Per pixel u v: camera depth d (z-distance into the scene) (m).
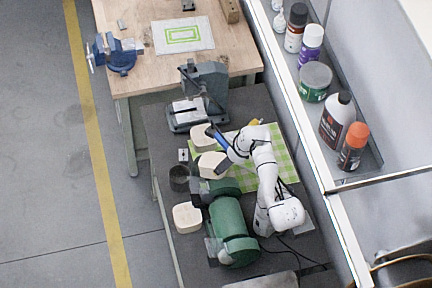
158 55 3.302
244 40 3.364
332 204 1.517
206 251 2.778
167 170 2.980
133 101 3.373
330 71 2.251
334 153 2.193
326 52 2.421
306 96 2.275
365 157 2.187
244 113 3.151
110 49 3.115
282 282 2.425
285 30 2.473
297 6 2.271
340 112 2.040
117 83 3.205
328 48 2.404
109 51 3.106
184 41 3.347
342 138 2.123
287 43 2.386
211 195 2.747
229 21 3.403
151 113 3.141
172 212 2.870
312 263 2.758
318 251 2.787
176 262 3.335
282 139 3.078
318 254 2.780
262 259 2.764
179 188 2.887
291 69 2.375
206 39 3.357
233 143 2.411
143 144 3.714
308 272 2.918
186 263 2.748
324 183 1.546
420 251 1.857
